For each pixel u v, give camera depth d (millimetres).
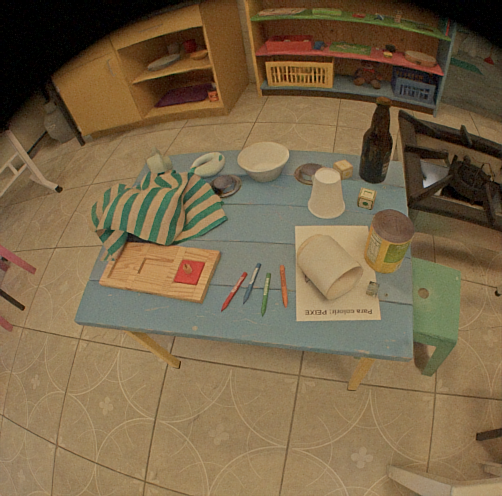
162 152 1522
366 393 1057
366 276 606
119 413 1070
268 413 1053
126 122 1545
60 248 1355
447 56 1076
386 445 999
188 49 1308
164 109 1549
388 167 705
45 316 1227
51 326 1207
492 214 751
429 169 972
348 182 689
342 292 592
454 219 816
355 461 989
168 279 609
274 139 1484
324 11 1002
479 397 1027
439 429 1003
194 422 1053
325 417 1039
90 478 992
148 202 578
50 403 1091
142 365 1124
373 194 632
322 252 535
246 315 593
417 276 870
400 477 840
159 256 629
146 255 633
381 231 519
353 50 1247
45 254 1355
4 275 1356
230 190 688
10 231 1483
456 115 1584
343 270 519
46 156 1758
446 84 1766
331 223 650
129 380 1108
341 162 668
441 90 1331
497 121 1594
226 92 1461
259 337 578
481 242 872
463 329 1108
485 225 785
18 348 1185
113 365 1130
